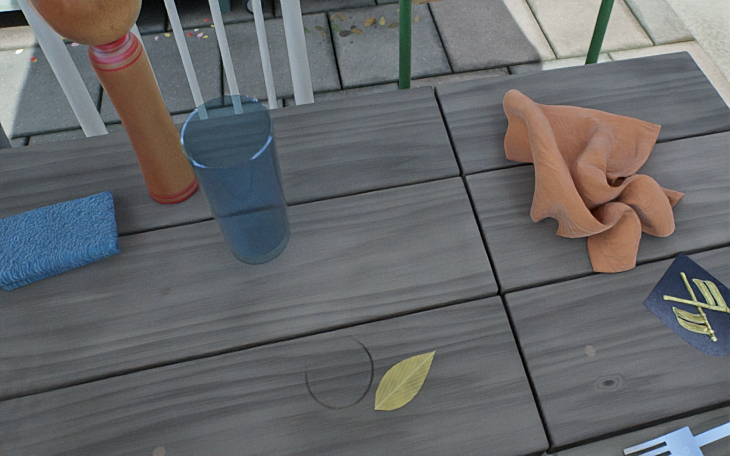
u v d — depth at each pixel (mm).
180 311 456
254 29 1856
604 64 650
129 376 424
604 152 506
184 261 482
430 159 556
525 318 463
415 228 509
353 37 1847
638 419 420
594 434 413
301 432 406
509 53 1829
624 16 1965
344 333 450
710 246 515
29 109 1618
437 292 474
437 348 446
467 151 564
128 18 372
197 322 451
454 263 490
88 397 414
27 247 461
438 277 482
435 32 1876
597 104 611
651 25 1940
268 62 867
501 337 453
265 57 858
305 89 906
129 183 527
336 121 581
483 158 559
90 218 482
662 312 471
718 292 483
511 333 455
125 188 524
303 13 1916
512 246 502
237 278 475
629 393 430
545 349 448
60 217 480
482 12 1949
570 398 427
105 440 398
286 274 478
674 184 551
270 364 434
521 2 1991
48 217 479
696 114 609
